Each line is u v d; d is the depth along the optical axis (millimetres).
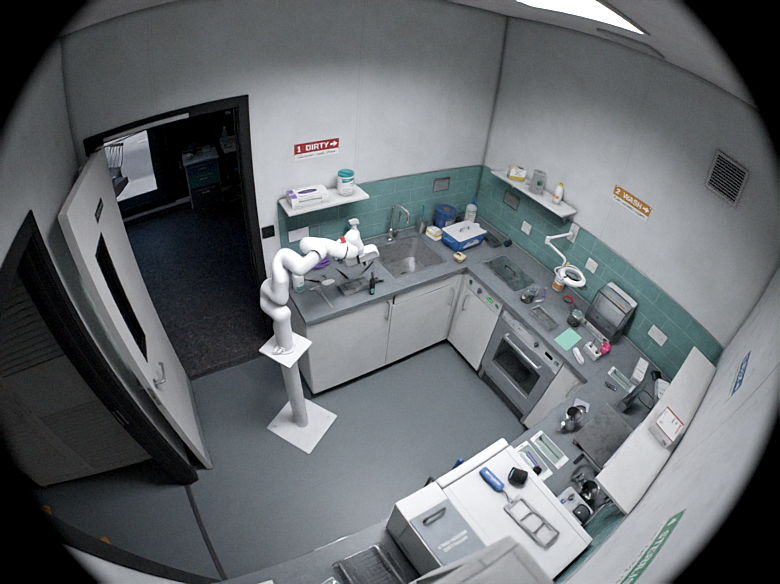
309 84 1891
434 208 3056
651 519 662
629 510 889
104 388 1278
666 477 868
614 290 2140
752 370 746
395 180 2665
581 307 2449
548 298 2498
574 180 2294
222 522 1925
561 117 2188
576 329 2275
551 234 2630
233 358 3013
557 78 2074
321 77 1898
